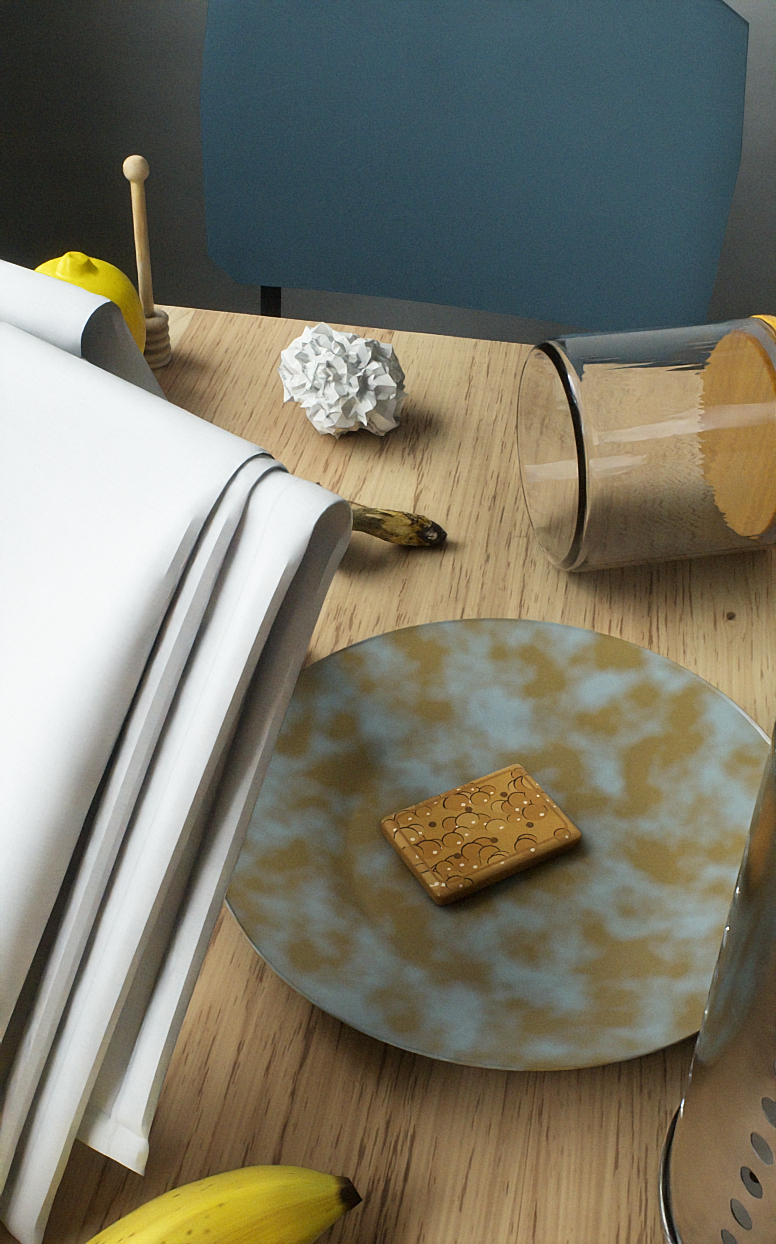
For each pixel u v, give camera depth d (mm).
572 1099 486
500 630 626
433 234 1203
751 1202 393
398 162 1179
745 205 1477
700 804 568
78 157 1564
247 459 375
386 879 545
